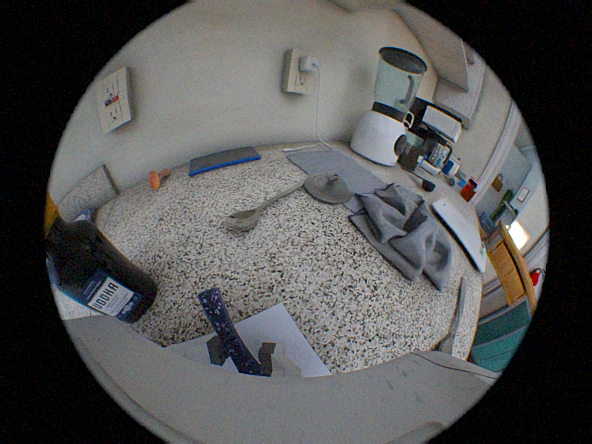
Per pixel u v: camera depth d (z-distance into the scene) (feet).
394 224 0.622
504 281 0.757
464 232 0.710
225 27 0.255
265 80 0.736
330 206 0.711
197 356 0.187
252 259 0.481
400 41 0.524
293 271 0.474
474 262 0.560
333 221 0.646
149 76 0.263
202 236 0.508
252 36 0.395
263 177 0.810
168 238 0.472
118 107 0.224
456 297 0.422
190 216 0.562
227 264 0.455
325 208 0.696
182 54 0.286
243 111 0.861
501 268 0.884
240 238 0.529
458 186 2.018
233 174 0.805
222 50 0.407
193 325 0.306
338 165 1.023
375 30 0.436
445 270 0.418
